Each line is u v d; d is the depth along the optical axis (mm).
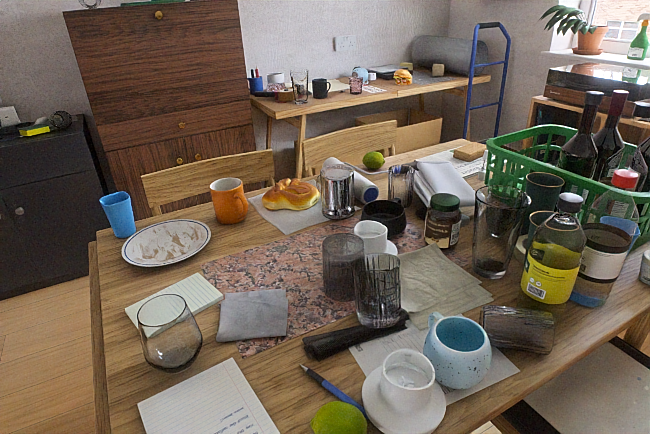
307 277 816
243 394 574
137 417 557
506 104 2701
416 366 554
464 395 565
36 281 1958
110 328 713
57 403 1437
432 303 728
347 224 991
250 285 802
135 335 696
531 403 856
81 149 1814
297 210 1067
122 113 1837
